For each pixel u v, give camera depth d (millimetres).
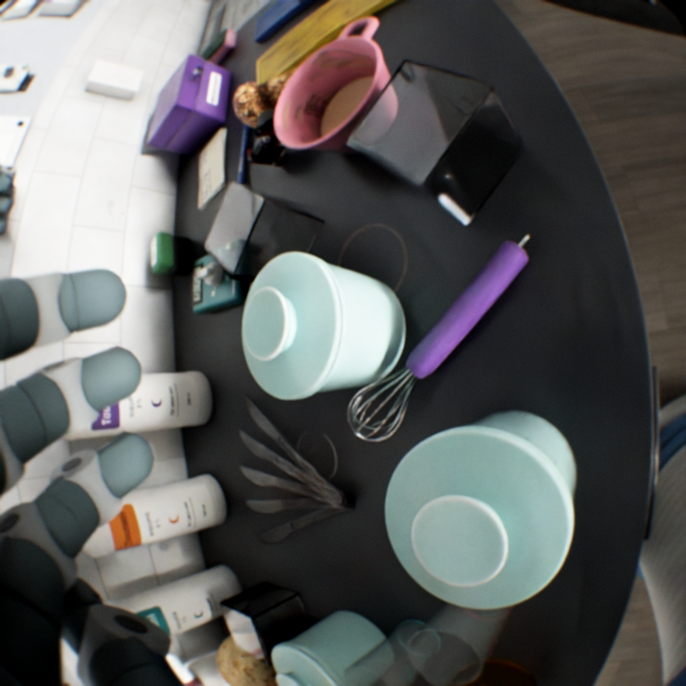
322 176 329
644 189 675
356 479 308
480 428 154
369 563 299
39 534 73
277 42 391
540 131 184
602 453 172
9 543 60
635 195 702
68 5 267
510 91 193
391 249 278
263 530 411
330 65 262
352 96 281
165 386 430
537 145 188
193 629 490
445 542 142
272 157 355
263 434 400
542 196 192
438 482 160
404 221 269
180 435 559
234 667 341
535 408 205
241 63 460
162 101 459
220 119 468
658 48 389
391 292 274
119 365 125
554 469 129
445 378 250
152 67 528
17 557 57
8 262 350
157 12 506
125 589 422
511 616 203
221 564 491
